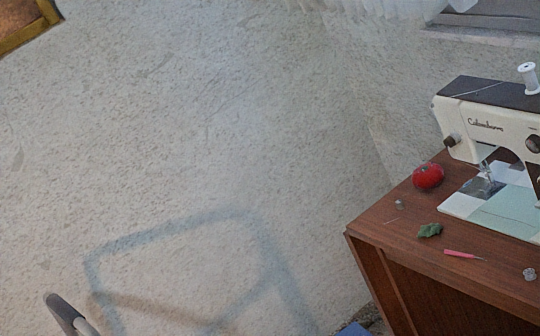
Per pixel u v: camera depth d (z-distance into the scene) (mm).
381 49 2389
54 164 2225
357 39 2458
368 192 2753
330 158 2655
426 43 2207
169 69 2335
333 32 2541
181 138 2390
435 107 1724
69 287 2308
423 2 1796
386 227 1866
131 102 2298
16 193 2191
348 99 2648
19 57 2133
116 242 2351
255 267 2591
